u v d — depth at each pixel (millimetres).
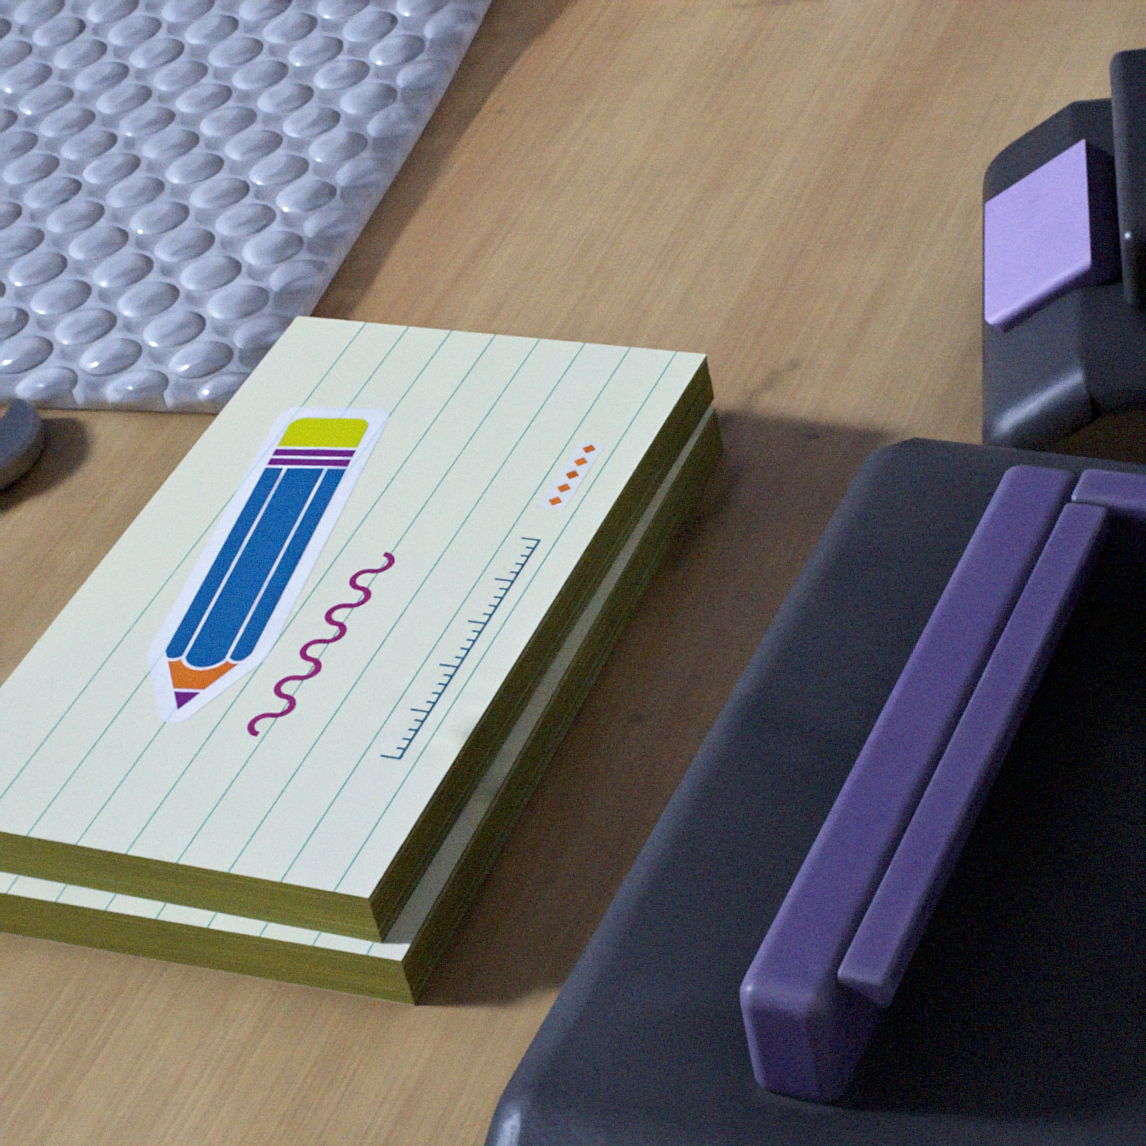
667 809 291
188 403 467
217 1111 348
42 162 535
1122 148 396
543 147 511
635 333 461
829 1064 252
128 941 369
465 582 393
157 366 477
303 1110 345
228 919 362
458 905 364
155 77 545
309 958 357
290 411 432
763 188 488
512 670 378
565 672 388
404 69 531
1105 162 414
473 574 394
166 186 513
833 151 493
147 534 414
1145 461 385
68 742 381
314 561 403
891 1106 254
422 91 524
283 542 407
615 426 415
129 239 501
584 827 375
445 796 365
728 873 280
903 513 318
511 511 404
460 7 543
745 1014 252
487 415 423
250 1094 349
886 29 523
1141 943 264
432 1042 350
